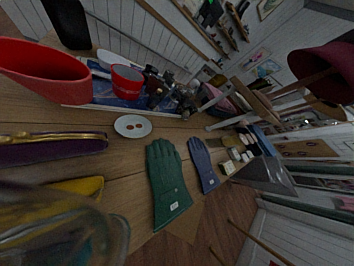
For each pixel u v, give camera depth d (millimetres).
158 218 165
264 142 576
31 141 88
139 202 174
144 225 162
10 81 160
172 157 253
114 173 175
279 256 719
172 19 803
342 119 437
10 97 151
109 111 231
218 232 930
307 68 299
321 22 1750
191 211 882
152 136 264
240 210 1254
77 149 120
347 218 988
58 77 182
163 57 1058
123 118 230
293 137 1955
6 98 148
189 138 352
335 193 1524
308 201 1449
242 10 1772
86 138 117
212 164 349
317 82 304
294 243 962
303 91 377
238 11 1708
